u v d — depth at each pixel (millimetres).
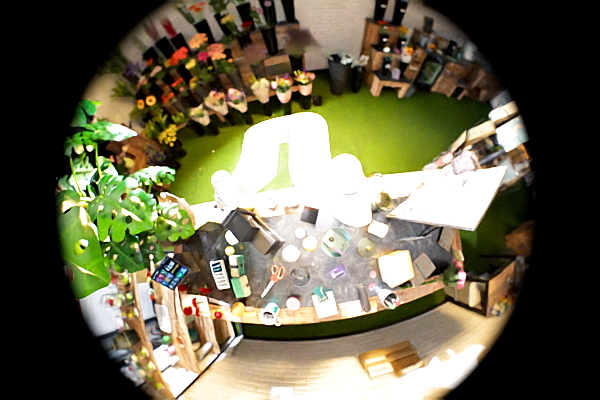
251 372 839
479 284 798
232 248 791
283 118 287
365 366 741
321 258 736
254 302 719
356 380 652
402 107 1903
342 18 1225
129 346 356
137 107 1319
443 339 682
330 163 255
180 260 692
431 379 388
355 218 369
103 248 265
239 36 1127
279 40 1595
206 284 768
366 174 1737
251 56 1231
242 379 738
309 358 1026
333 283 700
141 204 330
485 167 614
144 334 464
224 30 1124
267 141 297
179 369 674
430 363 525
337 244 721
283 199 828
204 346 964
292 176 270
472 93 1709
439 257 639
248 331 1468
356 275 694
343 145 1859
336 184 259
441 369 416
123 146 1235
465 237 1348
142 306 1398
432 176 748
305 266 736
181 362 713
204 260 803
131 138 1319
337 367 846
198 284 773
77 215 114
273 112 2117
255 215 806
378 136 1827
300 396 581
